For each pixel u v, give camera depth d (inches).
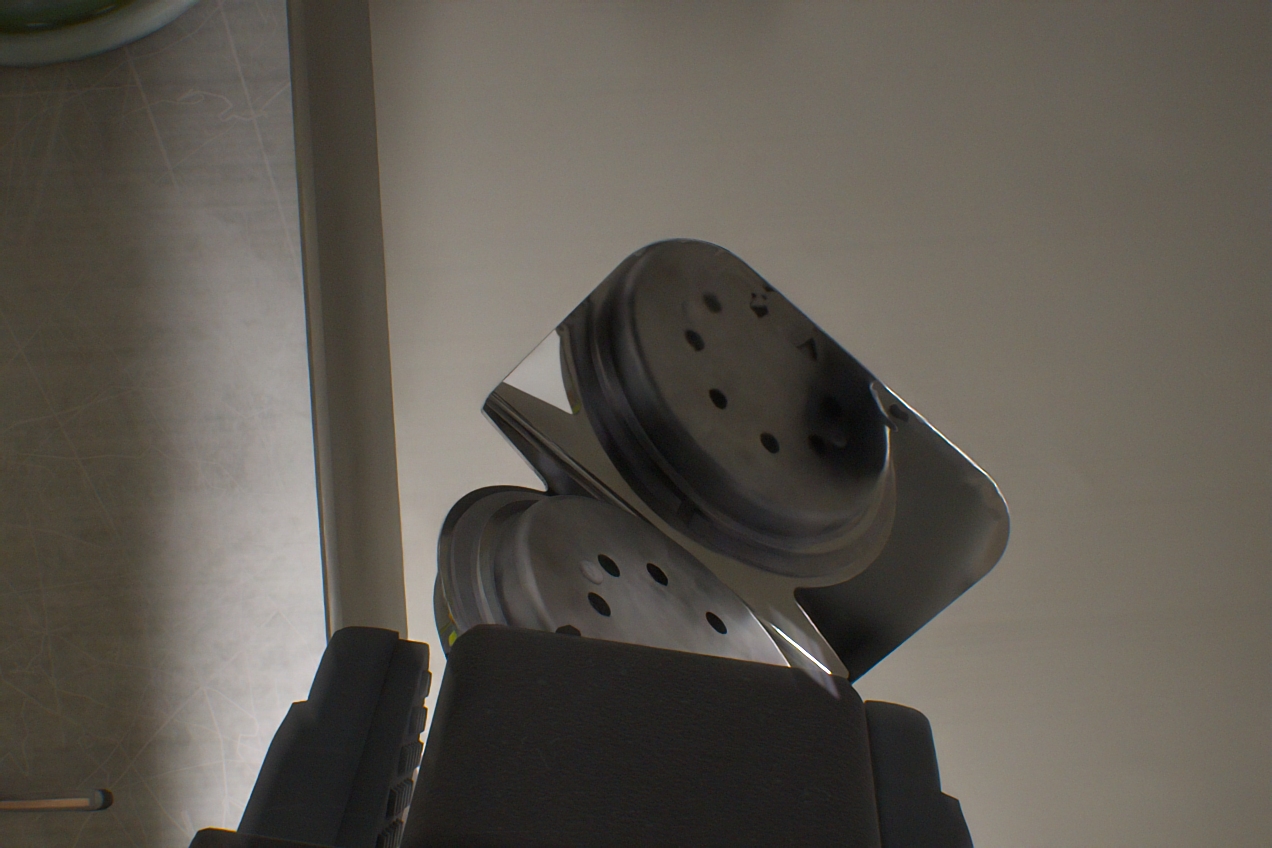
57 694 16.66
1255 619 17.37
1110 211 17.07
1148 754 17.35
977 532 11.20
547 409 11.35
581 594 10.02
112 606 16.66
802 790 6.25
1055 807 17.30
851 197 16.87
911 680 17.13
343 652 9.43
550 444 11.43
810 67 16.78
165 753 16.76
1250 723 17.41
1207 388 17.22
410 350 16.61
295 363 16.69
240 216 16.59
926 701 17.15
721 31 16.70
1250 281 17.21
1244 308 17.21
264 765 8.49
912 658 17.12
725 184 16.77
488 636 6.86
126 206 16.50
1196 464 17.25
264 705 16.82
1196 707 17.36
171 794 16.79
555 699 6.54
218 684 16.77
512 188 16.61
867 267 16.91
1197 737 17.38
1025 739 17.24
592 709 6.52
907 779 9.06
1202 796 17.41
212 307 16.61
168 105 16.49
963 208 16.95
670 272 10.85
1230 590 17.33
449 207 16.58
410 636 16.73
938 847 8.57
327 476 16.06
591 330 11.08
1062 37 16.95
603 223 16.70
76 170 16.45
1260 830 17.47
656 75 16.67
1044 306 17.06
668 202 16.73
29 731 16.66
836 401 11.00
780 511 11.36
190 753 16.78
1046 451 17.13
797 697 6.77
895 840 8.57
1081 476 17.16
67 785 16.71
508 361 16.69
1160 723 17.34
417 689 9.36
